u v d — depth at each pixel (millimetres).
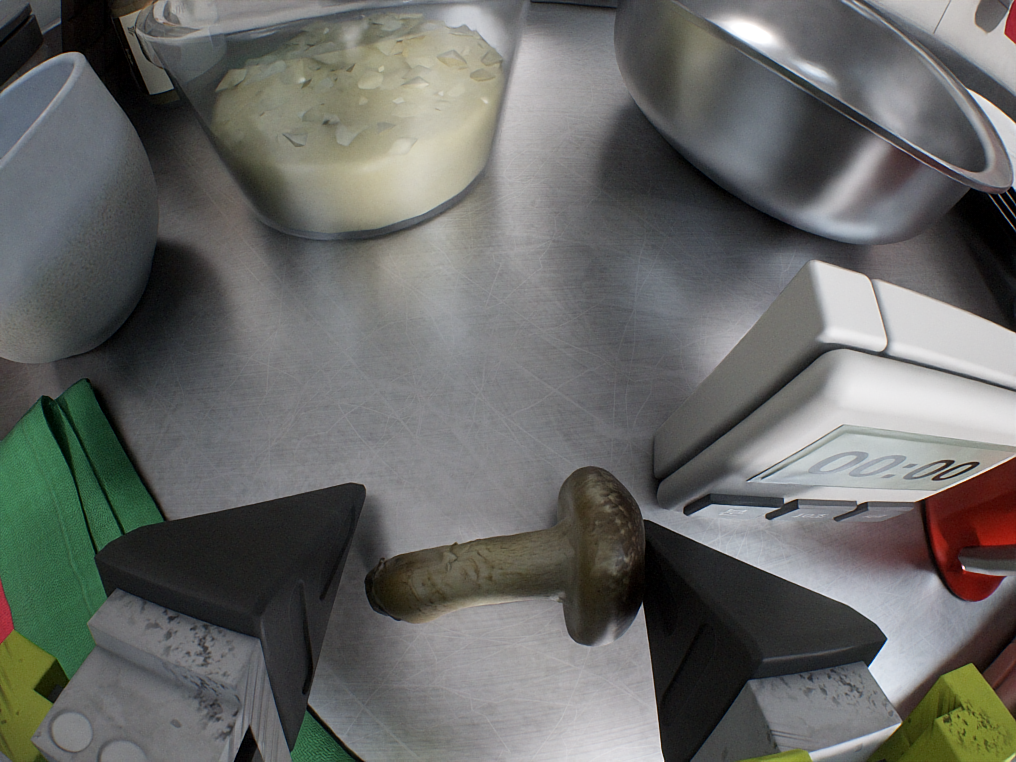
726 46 104
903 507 98
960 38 219
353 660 102
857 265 164
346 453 123
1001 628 102
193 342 133
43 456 101
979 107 121
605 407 132
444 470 123
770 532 120
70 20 113
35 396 120
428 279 146
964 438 60
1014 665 82
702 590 73
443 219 156
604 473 97
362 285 144
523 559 95
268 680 52
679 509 115
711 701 59
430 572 94
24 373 123
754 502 98
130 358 129
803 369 66
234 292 141
